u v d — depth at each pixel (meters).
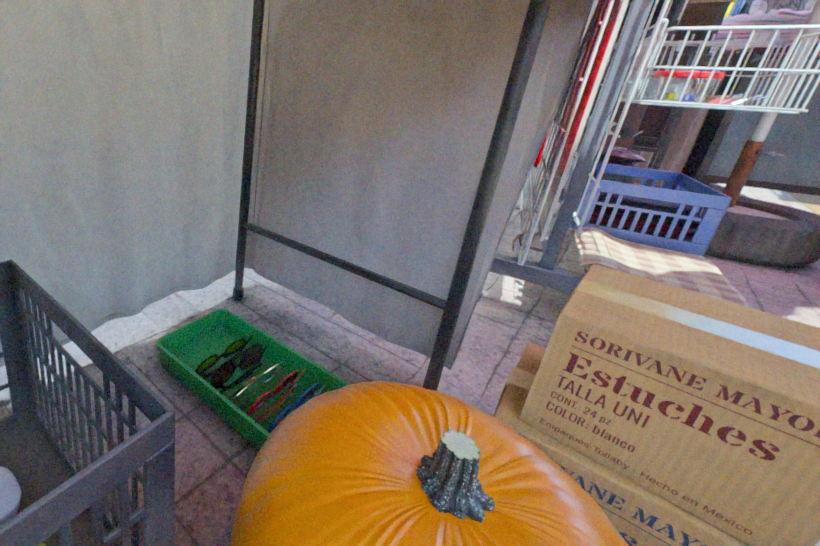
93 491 0.265
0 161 0.571
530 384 0.524
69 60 0.605
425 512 0.258
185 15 0.723
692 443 0.361
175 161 0.806
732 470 0.345
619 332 0.387
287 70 0.837
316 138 0.813
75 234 0.689
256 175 0.962
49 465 0.546
